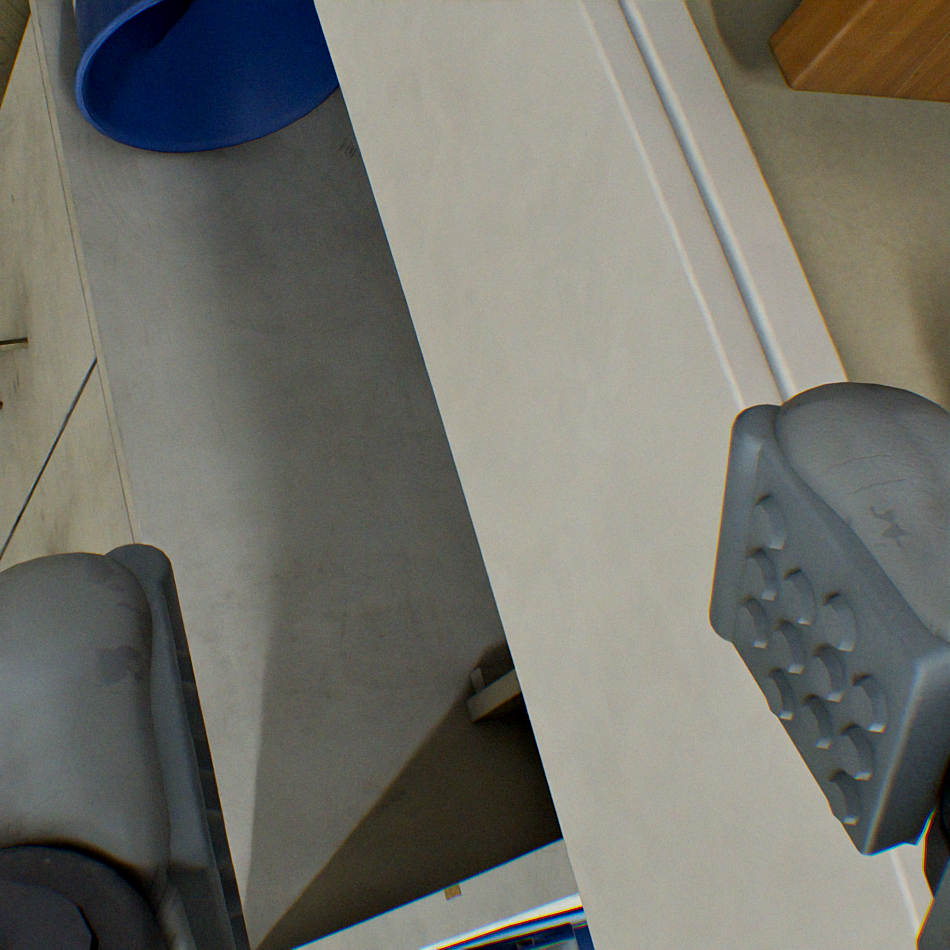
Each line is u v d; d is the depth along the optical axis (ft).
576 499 1.679
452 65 1.881
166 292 3.969
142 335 3.882
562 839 2.004
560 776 1.723
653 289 1.535
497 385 1.822
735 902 1.432
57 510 4.303
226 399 3.874
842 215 1.637
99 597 0.256
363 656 3.653
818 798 1.323
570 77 1.649
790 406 0.282
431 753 3.586
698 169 1.544
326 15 2.201
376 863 3.403
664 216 1.512
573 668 1.694
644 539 1.565
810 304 1.497
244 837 3.332
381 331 4.142
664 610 1.537
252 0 4.312
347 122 4.471
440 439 4.036
